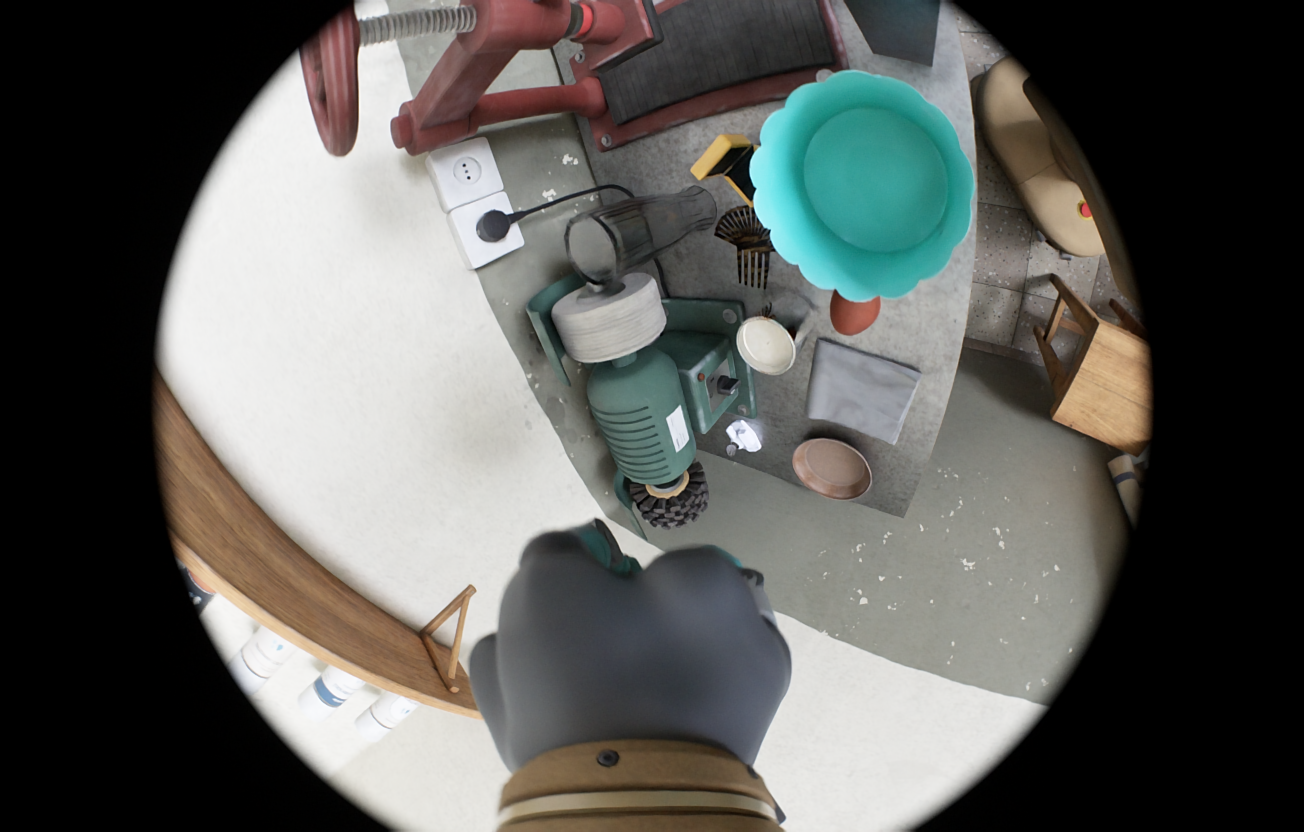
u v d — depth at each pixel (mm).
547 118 415
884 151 238
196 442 153
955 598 357
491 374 473
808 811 201
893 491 486
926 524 480
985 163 503
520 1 105
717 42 232
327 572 300
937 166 211
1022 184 358
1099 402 327
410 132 221
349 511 334
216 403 181
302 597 212
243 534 174
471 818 227
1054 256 481
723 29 217
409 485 401
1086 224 278
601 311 342
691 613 76
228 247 158
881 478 491
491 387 477
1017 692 189
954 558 408
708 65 258
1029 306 617
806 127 250
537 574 81
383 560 376
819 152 285
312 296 260
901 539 481
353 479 337
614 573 90
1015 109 268
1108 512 266
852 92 184
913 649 331
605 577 85
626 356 426
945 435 611
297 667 243
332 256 266
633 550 637
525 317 495
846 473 534
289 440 264
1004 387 635
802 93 183
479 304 434
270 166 166
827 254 308
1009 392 615
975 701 220
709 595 78
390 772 270
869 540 506
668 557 92
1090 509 300
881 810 164
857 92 182
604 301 360
